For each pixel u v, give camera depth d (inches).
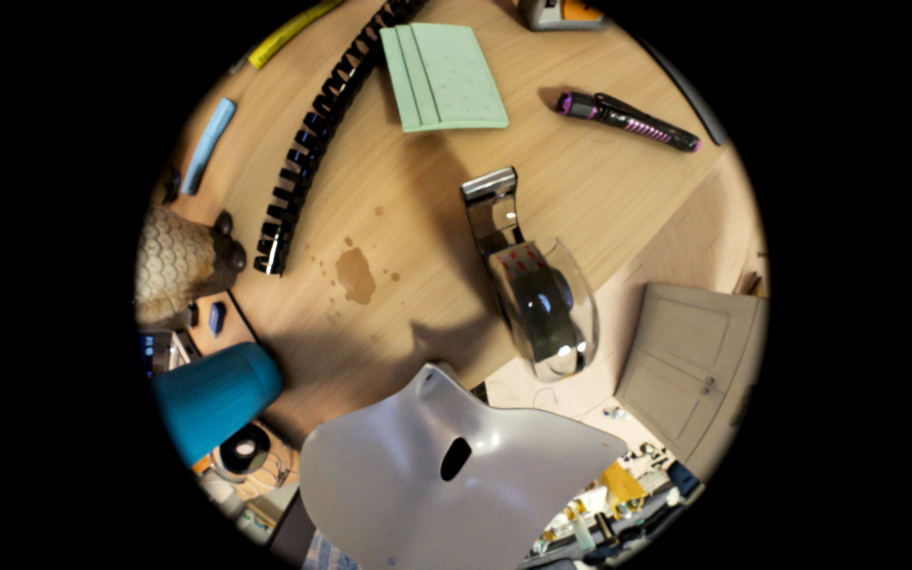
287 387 5.93
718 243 27.71
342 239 4.79
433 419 4.41
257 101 4.02
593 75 3.45
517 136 4.05
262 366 4.75
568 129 3.90
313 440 3.59
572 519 27.55
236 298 5.42
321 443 3.68
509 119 3.97
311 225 4.76
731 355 14.11
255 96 3.98
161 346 5.20
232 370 3.84
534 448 3.71
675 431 19.62
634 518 33.26
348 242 4.77
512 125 4.00
